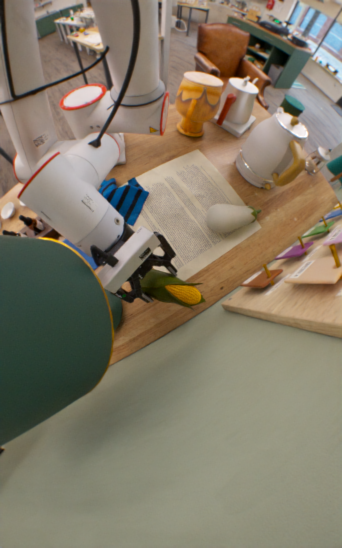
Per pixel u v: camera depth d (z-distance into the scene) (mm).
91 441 136
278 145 329
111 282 218
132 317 452
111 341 192
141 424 141
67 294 136
